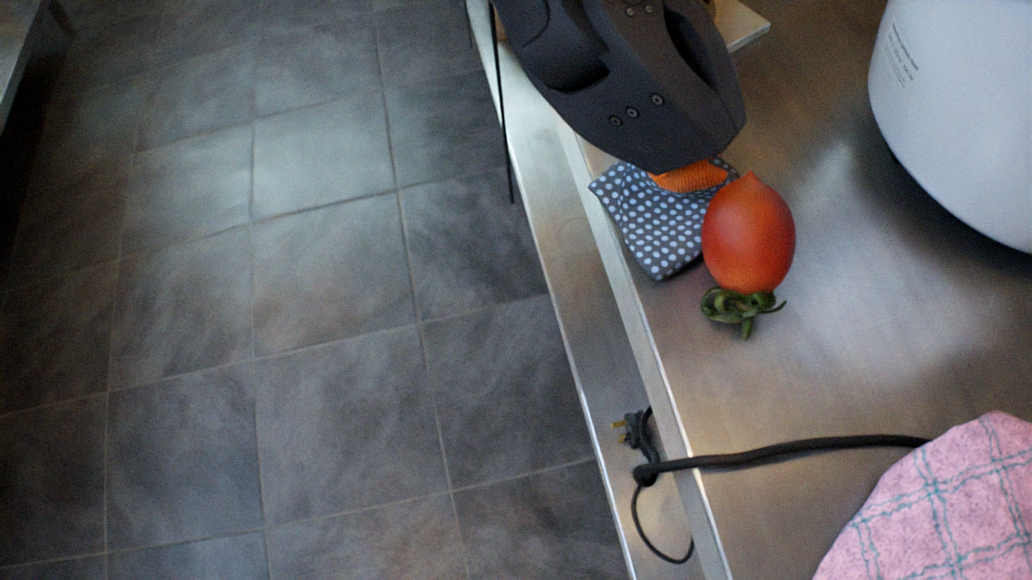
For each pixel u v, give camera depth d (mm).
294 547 1099
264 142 1558
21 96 1737
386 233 1410
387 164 1503
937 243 418
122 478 1160
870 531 312
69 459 1178
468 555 1090
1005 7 275
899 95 385
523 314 1306
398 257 1380
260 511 1131
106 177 1538
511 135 1266
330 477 1160
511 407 1216
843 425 361
